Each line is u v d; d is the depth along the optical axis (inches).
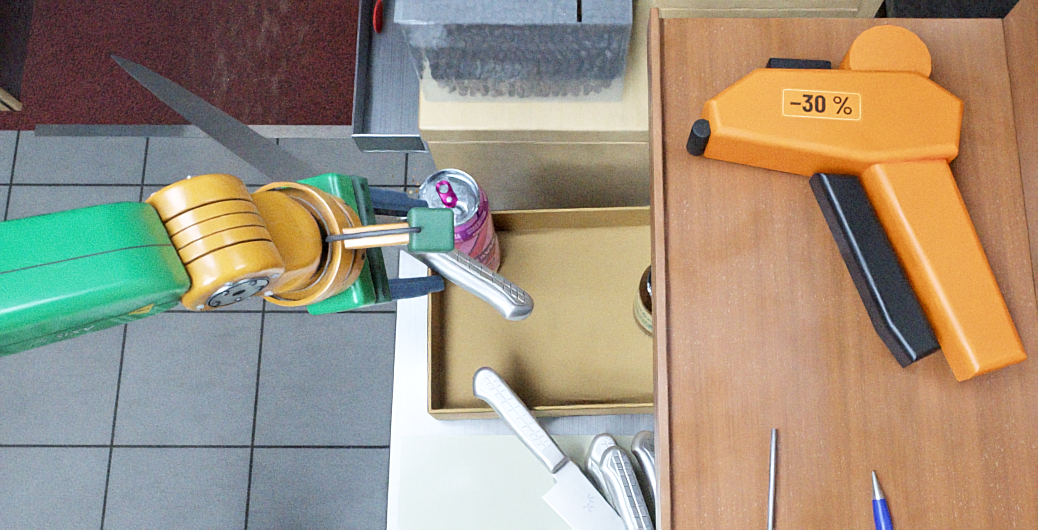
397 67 35.26
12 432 65.42
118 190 69.76
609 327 32.65
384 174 70.10
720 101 18.76
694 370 18.97
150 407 65.86
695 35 20.78
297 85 71.84
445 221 16.63
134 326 67.26
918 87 18.84
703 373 18.96
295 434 65.42
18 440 65.29
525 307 24.02
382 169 70.20
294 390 66.17
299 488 64.53
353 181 18.81
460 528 31.11
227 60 72.34
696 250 19.59
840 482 18.44
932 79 20.54
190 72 72.09
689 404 18.81
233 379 66.35
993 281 18.12
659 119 19.87
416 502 31.31
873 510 18.16
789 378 18.94
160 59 72.35
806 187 19.93
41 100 71.50
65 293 12.30
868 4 24.60
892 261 18.30
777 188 19.92
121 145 70.62
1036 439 18.65
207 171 70.13
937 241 18.27
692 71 20.57
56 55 72.41
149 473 64.76
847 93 18.79
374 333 67.17
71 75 72.01
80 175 70.04
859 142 18.55
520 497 31.35
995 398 18.84
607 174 36.66
